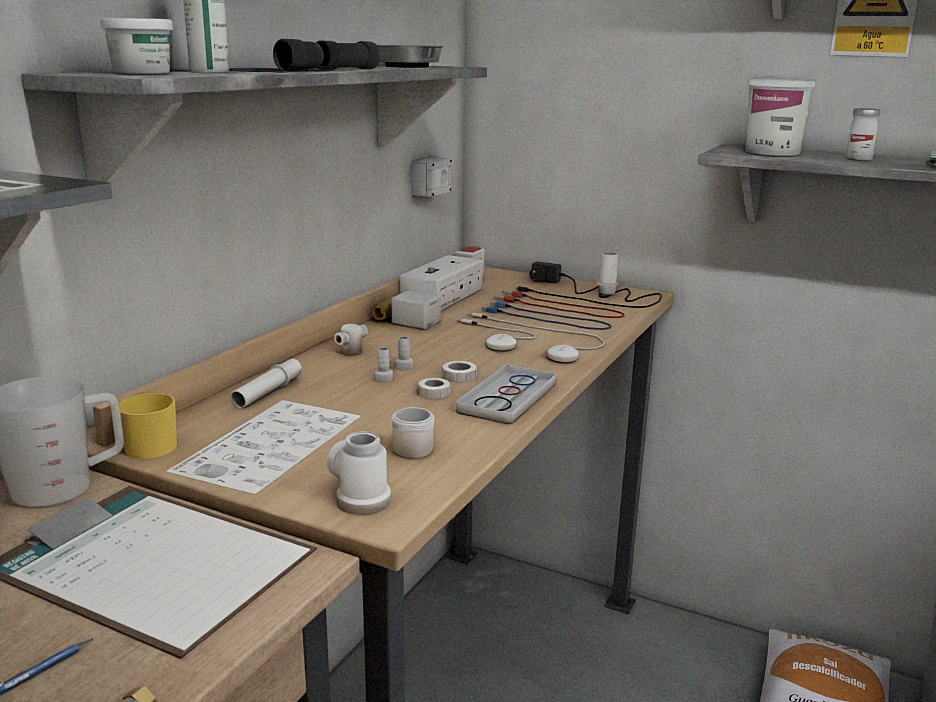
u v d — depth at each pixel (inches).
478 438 51.18
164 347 56.35
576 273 87.53
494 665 84.24
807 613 86.88
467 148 88.99
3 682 31.71
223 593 37.42
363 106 71.90
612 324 72.72
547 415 55.30
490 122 86.96
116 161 47.14
